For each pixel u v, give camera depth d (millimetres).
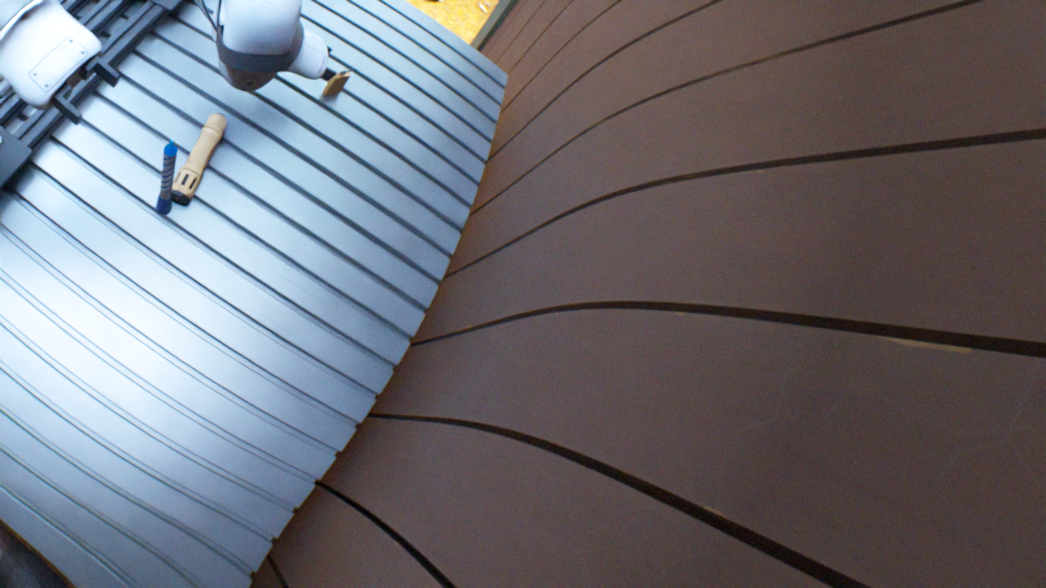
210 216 660
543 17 808
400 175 685
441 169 689
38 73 359
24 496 469
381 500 407
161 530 450
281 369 559
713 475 235
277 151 705
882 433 215
